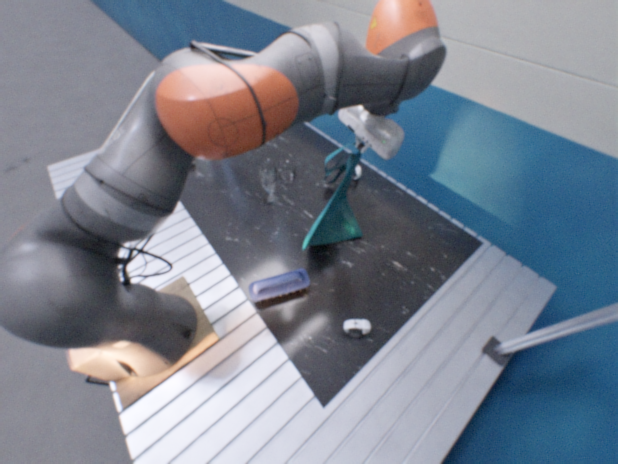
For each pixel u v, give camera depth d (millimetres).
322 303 812
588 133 748
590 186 803
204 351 735
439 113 1058
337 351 725
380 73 411
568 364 879
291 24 1465
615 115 691
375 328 765
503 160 959
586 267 923
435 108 1061
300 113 392
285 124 379
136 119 372
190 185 1147
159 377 673
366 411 641
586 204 833
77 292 396
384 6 426
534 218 976
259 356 721
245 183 1159
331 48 374
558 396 796
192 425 621
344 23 1194
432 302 820
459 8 836
